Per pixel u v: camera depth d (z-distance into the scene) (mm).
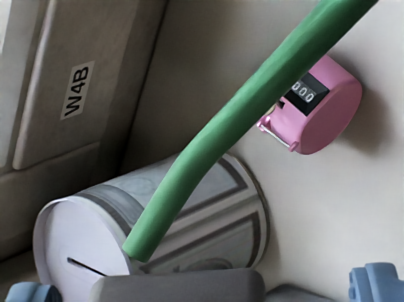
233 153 663
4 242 701
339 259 627
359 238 613
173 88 683
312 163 622
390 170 585
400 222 590
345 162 605
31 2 564
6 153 619
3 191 628
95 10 590
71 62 602
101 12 594
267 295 649
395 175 584
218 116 434
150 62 692
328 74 559
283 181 641
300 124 555
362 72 581
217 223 629
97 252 606
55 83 603
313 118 556
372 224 604
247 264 660
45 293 270
